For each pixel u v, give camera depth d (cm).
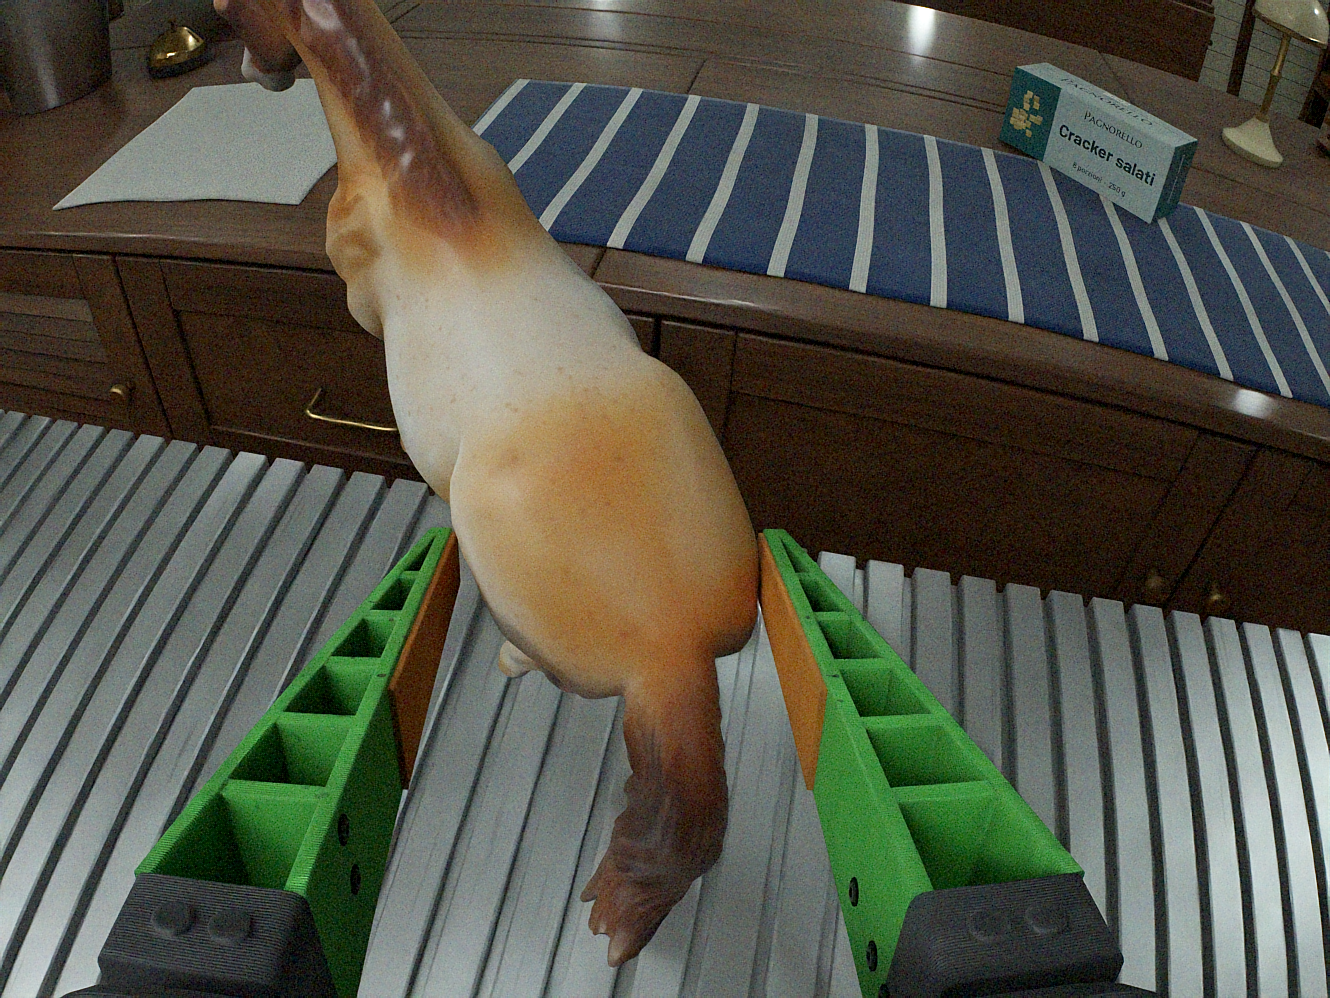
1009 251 72.0
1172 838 48.5
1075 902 8.0
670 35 104.4
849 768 11.0
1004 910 8.0
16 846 45.2
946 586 61.6
